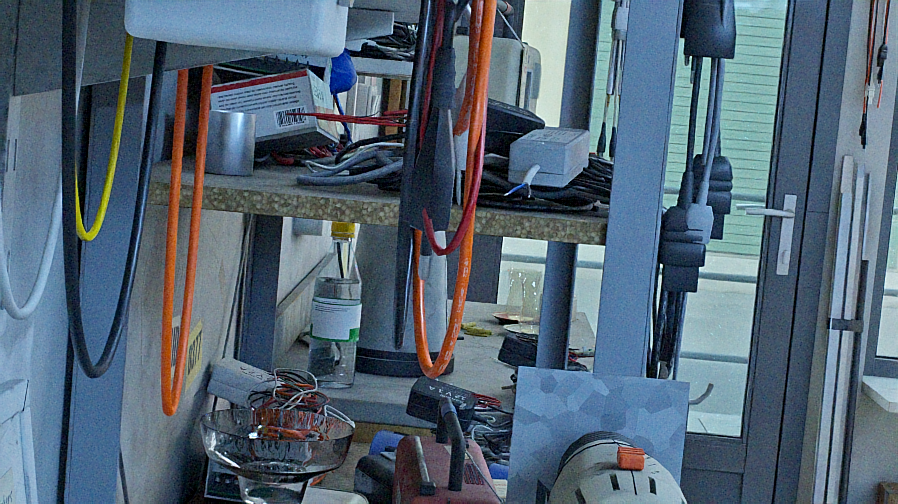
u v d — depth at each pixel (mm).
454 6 558
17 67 925
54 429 1152
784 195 4473
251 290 2051
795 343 4504
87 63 923
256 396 1812
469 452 1434
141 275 1407
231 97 1401
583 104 2019
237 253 1972
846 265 4440
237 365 1836
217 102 1402
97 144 1148
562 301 2043
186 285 1048
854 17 4424
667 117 1137
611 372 1154
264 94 1399
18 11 922
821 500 4414
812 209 4469
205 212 1711
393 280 2322
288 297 2506
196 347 1724
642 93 1136
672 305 1235
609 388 1070
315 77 1434
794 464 4535
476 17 570
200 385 1783
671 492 844
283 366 2318
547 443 1075
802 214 4481
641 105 1136
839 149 4458
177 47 921
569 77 2017
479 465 1389
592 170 1232
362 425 2127
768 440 4541
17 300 1027
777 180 4474
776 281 4499
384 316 2323
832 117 4444
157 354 1515
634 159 1140
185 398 1693
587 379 1070
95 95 1145
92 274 1157
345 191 1229
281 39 357
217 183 1191
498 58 1637
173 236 970
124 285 856
